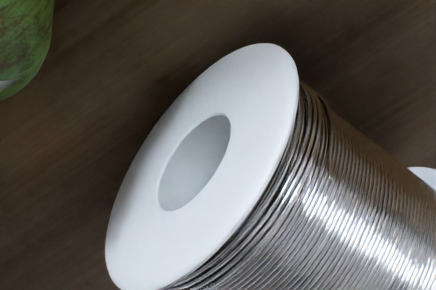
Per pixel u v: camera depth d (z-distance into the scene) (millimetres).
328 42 345
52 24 337
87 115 356
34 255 388
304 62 348
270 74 312
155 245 310
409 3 338
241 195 289
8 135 359
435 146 369
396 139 366
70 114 356
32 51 294
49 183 371
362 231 307
